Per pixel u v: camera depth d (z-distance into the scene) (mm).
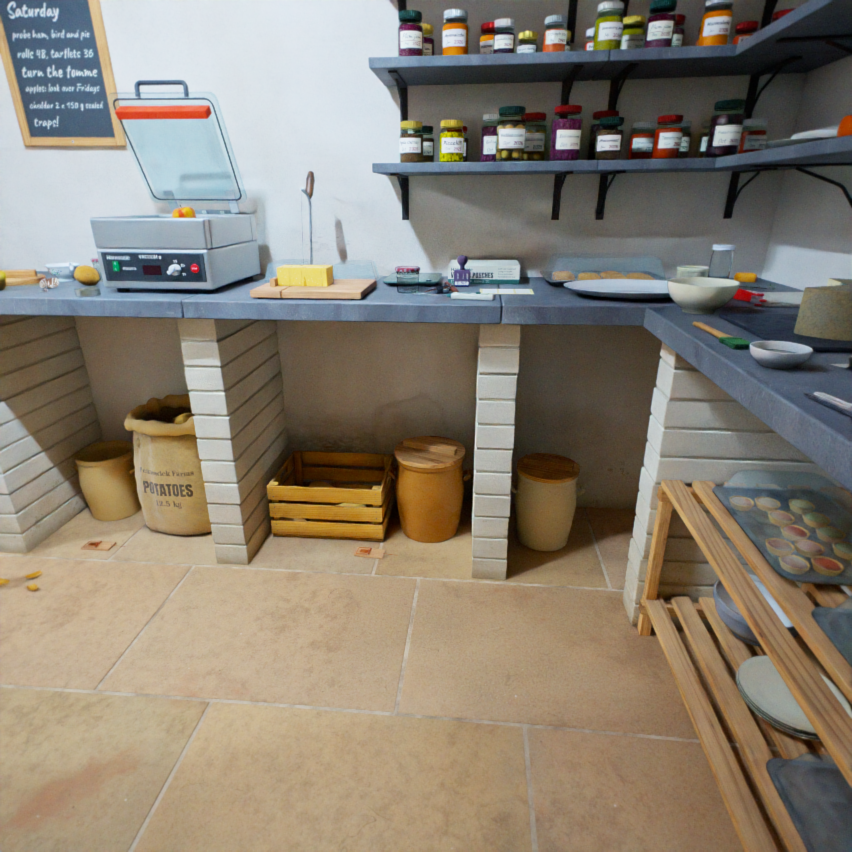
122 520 2158
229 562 1891
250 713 1350
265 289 1524
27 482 1957
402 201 1875
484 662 1493
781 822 1001
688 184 1780
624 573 1841
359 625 1622
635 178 1788
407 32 1495
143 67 1813
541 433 2135
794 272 1666
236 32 1751
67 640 1579
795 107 1681
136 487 2170
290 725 1319
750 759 1109
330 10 1706
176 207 1847
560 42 1470
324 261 1979
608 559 1911
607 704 1371
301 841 1086
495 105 1753
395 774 1207
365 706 1367
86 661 1507
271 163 1879
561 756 1245
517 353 1533
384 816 1127
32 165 1960
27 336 1928
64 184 1972
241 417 1787
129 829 1112
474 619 1643
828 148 1024
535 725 1320
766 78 1662
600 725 1317
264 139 1854
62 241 2047
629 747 1266
